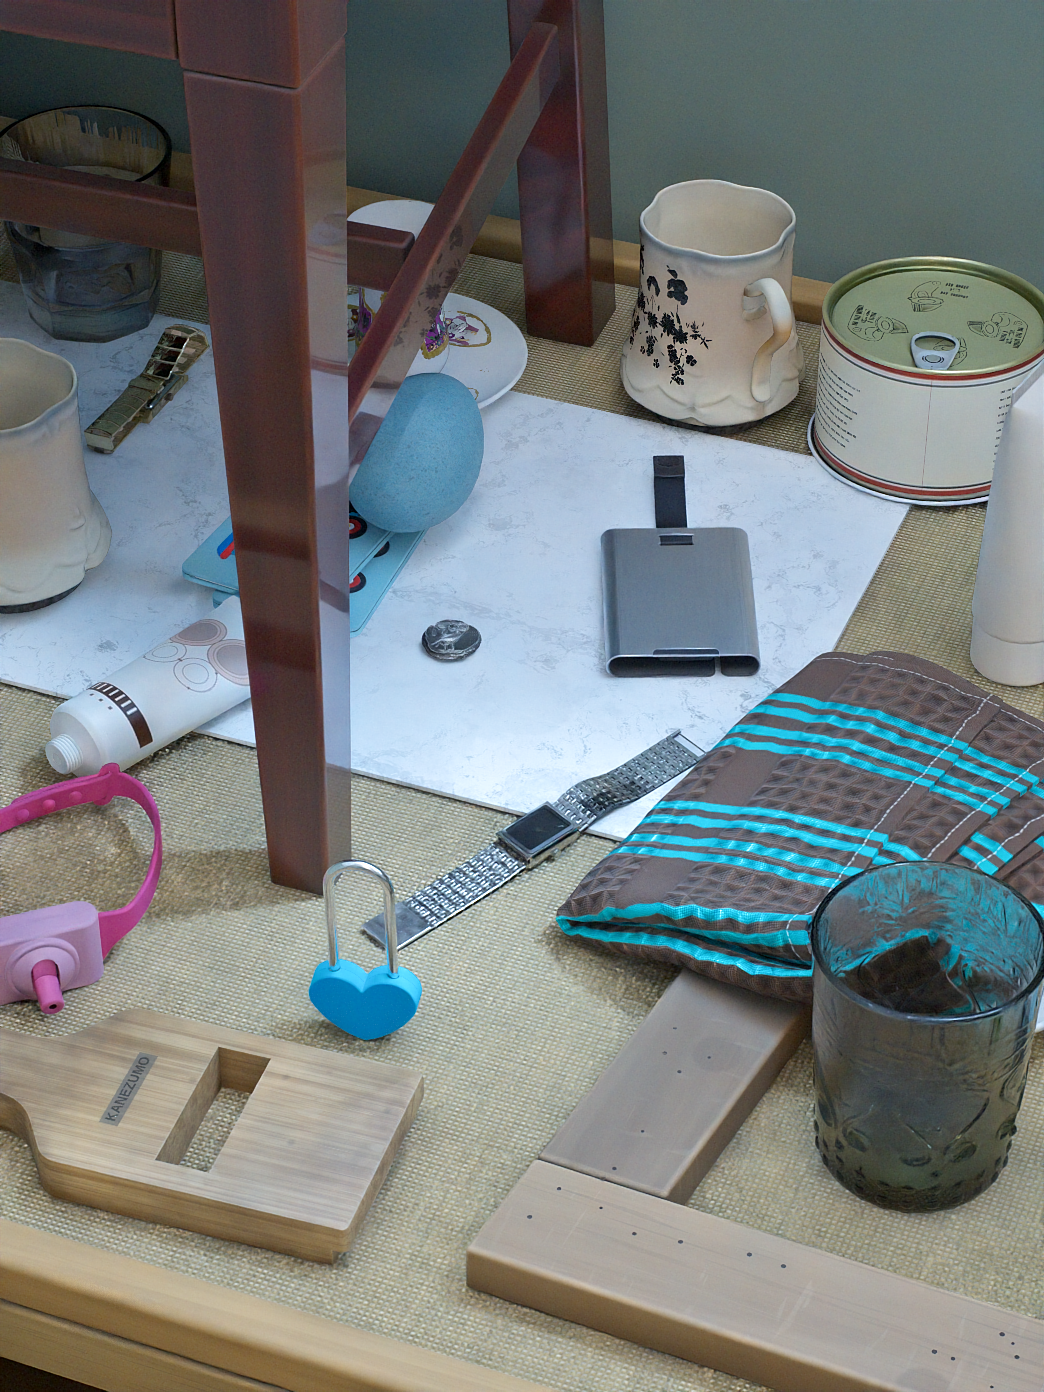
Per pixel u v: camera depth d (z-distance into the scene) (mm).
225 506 1499
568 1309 1129
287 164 1094
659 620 1412
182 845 1325
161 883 1308
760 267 1494
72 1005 1255
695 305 1503
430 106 1679
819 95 1592
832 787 1290
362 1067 1200
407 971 1226
